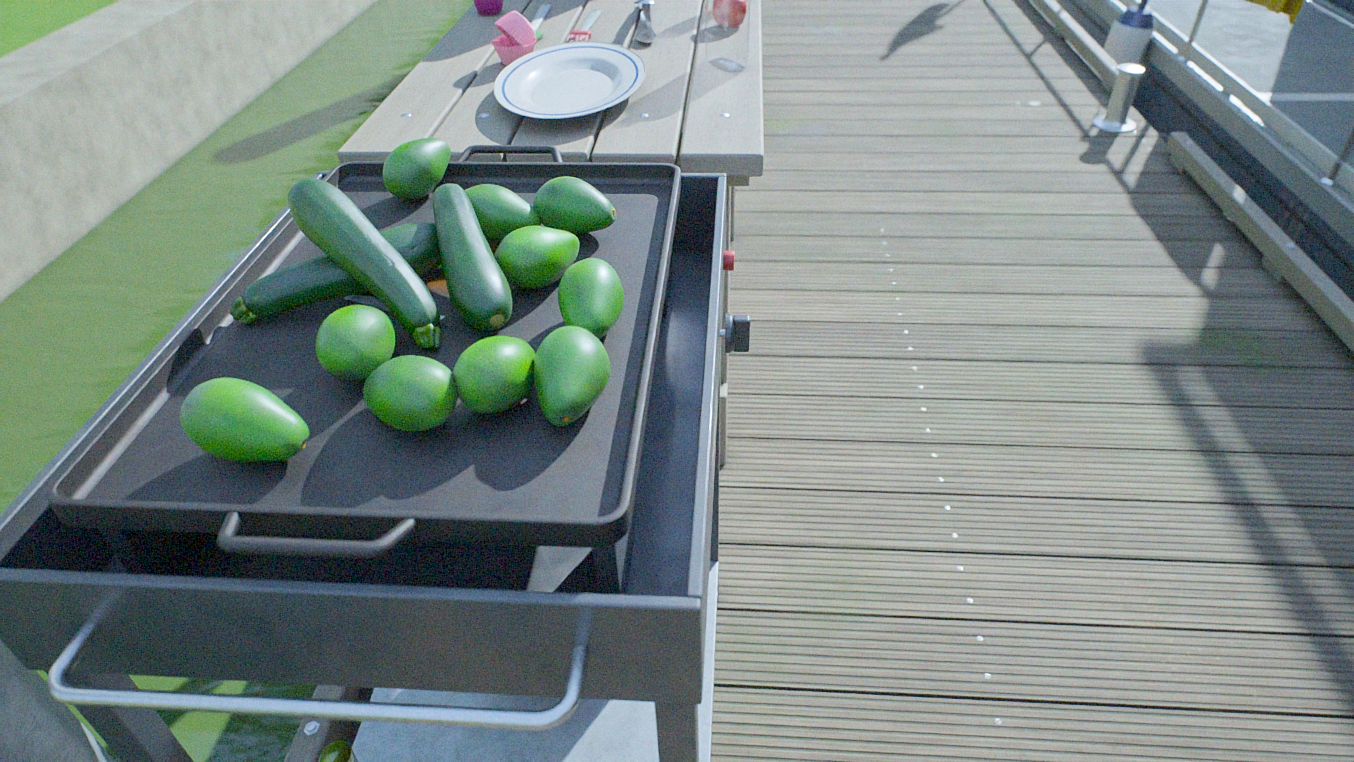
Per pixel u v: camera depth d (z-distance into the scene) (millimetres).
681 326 934
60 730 852
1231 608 1430
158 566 655
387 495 594
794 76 3490
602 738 1162
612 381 687
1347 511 1590
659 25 1604
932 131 3016
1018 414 1827
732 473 1711
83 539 668
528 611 537
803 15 4154
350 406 671
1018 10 4124
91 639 577
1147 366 1944
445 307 778
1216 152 3208
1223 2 4135
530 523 545
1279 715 1289
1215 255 2312
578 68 1406
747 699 1324
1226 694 1309
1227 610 1427
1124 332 2048
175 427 657
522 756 1146
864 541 1564
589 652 560
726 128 1210
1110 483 1662
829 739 1269
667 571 672
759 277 2286
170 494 600
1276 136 2906
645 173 964
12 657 827
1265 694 1307
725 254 945
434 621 551
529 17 1669
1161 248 2349
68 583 555
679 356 892
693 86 1345
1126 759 1234
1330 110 3067
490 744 1160
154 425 659
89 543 674
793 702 1318
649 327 709
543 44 1534
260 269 823
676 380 860
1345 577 1473
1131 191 2618
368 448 632
